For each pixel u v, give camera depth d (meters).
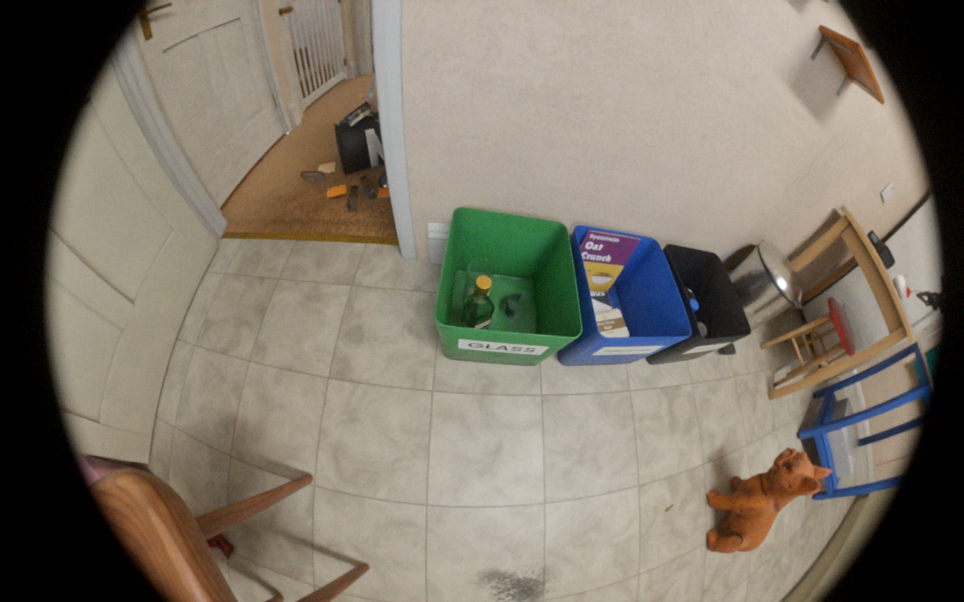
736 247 0.786
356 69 1.823
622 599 0.397
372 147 0.984
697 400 0.761
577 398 0.725
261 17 0.599
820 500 0.476
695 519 0.532
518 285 0.892
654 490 0.591
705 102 0.386
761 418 0.738
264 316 0.688
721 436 0.692
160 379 0.446
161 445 0.358
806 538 0.376
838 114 0.237
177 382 0.486
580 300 0.640
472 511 0.532
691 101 0.394
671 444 0.672
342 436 0.573
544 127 0.504
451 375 0.712
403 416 0.633
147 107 0.259
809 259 0.653
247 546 0.325
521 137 0.527
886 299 0.279
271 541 0.363
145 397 0.363
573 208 0.703
